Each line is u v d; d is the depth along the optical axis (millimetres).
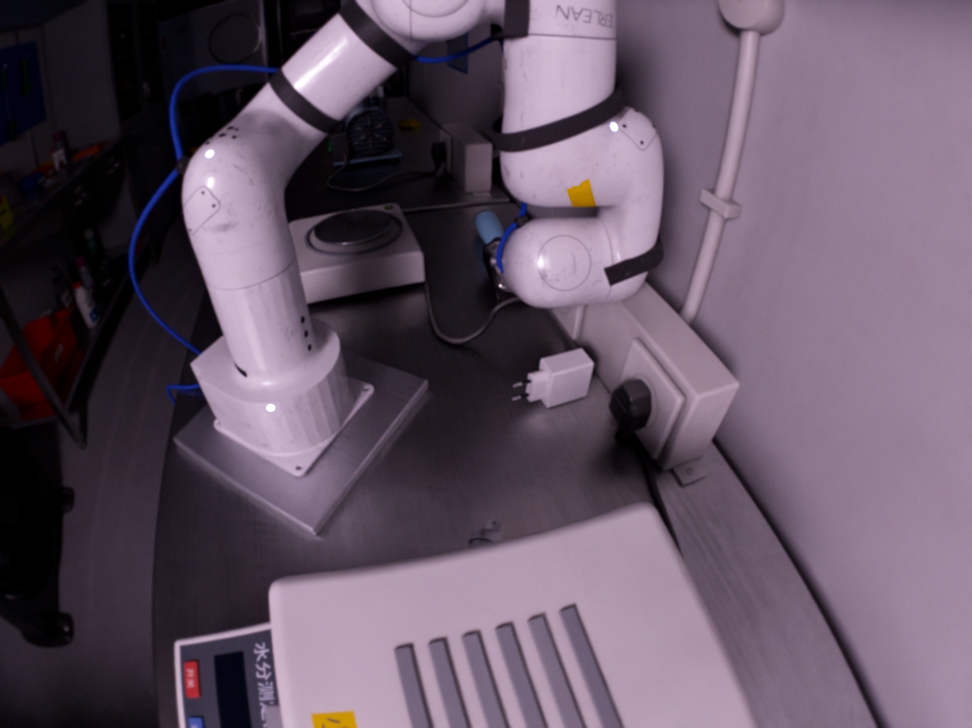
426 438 461
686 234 502
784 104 308
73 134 1740
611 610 178
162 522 366
